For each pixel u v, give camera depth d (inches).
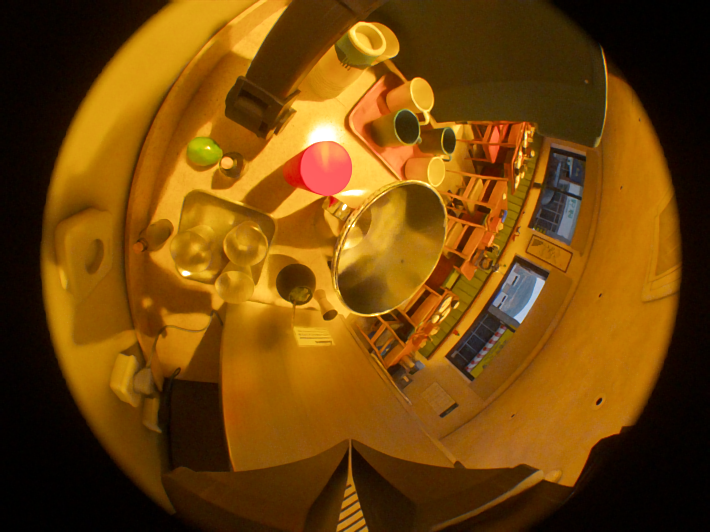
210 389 13.59
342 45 4.19
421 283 12.41
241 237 10.31
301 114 8.98
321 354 12.27
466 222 58.80
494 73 5.32
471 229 86.50
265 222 11.32
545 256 61.99
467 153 73.43
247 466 2.73
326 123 10.20
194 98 4.49
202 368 12.85
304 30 2.04
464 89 8.41
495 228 58.82
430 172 15.83
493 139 52.59
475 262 59.14
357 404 9.17
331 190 6.01
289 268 12.60
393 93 9.96
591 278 32.40
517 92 5.47
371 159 13.66
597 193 35.68
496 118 9.08
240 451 3.21
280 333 11.86
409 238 13.75
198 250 8.72
